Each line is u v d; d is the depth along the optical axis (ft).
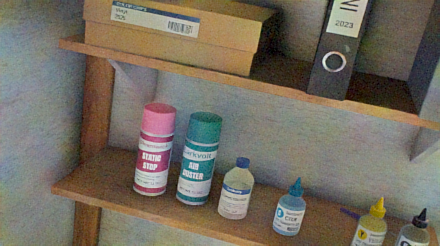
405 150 3.448
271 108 3.589
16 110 3.096
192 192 3.298
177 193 3.379
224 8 2.867
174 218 3.145
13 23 2.843
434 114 2.456
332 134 3.541
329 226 3.349
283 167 3.724
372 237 2.996
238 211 3.212
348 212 3.524
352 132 3.499
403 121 2.561
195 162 3.213
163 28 2.722
